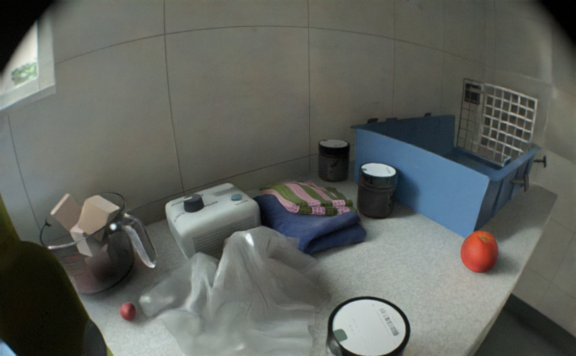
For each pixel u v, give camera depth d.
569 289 0.989
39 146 0.334
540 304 1.162
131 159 0.457
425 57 0.780
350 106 0.698
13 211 0.336
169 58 0.414
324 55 0.588
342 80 0.648
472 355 1.082
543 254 1.105
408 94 0.806
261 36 0.489
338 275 0.408
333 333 0.228
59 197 0.394
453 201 0.462
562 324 1.041
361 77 0.676
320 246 0.440
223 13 0.423
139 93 0.413
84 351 0.163
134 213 0.503
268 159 0.633
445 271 0.404
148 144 0.466
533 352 1.079
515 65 0.913
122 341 0.303
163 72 0.421
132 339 0.307
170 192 0.532
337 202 0.489
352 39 0.606
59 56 0.289
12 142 0.293
